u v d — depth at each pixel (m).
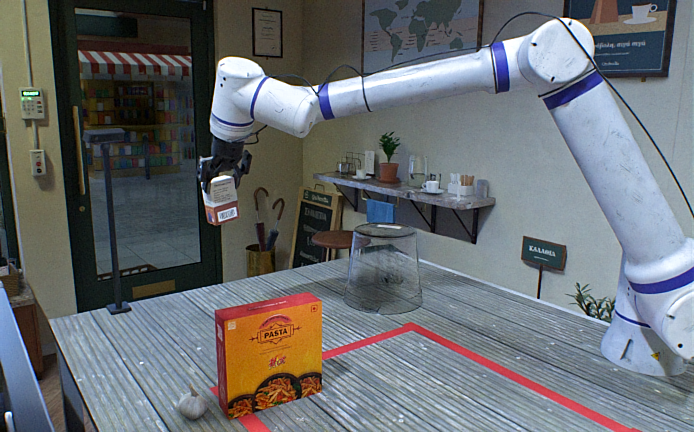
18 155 2.892
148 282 3.555
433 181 2.778
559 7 2.284
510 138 2.569
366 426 1.029
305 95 1.133
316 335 1.113
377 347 1.361
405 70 1.206
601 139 1.002
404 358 1.304
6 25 2.747
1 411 0.973
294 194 4.075
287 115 1.125
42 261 3.063
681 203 1.993
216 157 1.253
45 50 2.881
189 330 1.446
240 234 3.847
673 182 2.007
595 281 2.309
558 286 2.458
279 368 1.080
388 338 1.413
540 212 2.487
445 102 2.867
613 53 2.116
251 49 3.641
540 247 2.457
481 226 2.776
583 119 1.003
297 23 3.825
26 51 2.815
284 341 1.074
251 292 1.737
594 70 0.995
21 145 2.893
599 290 2.299
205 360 1.281
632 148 1.006
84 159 3.172
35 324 2.754
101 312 1.556
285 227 4.078
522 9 2.428
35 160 2.914
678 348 1.031
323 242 2.941
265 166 3.874
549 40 0.968
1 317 1.104
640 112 2.072
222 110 1.165
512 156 2.573
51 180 3.018
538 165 2.465
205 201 1.346
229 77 1.120
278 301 1.096
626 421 1.046
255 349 1.042
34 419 0.754
